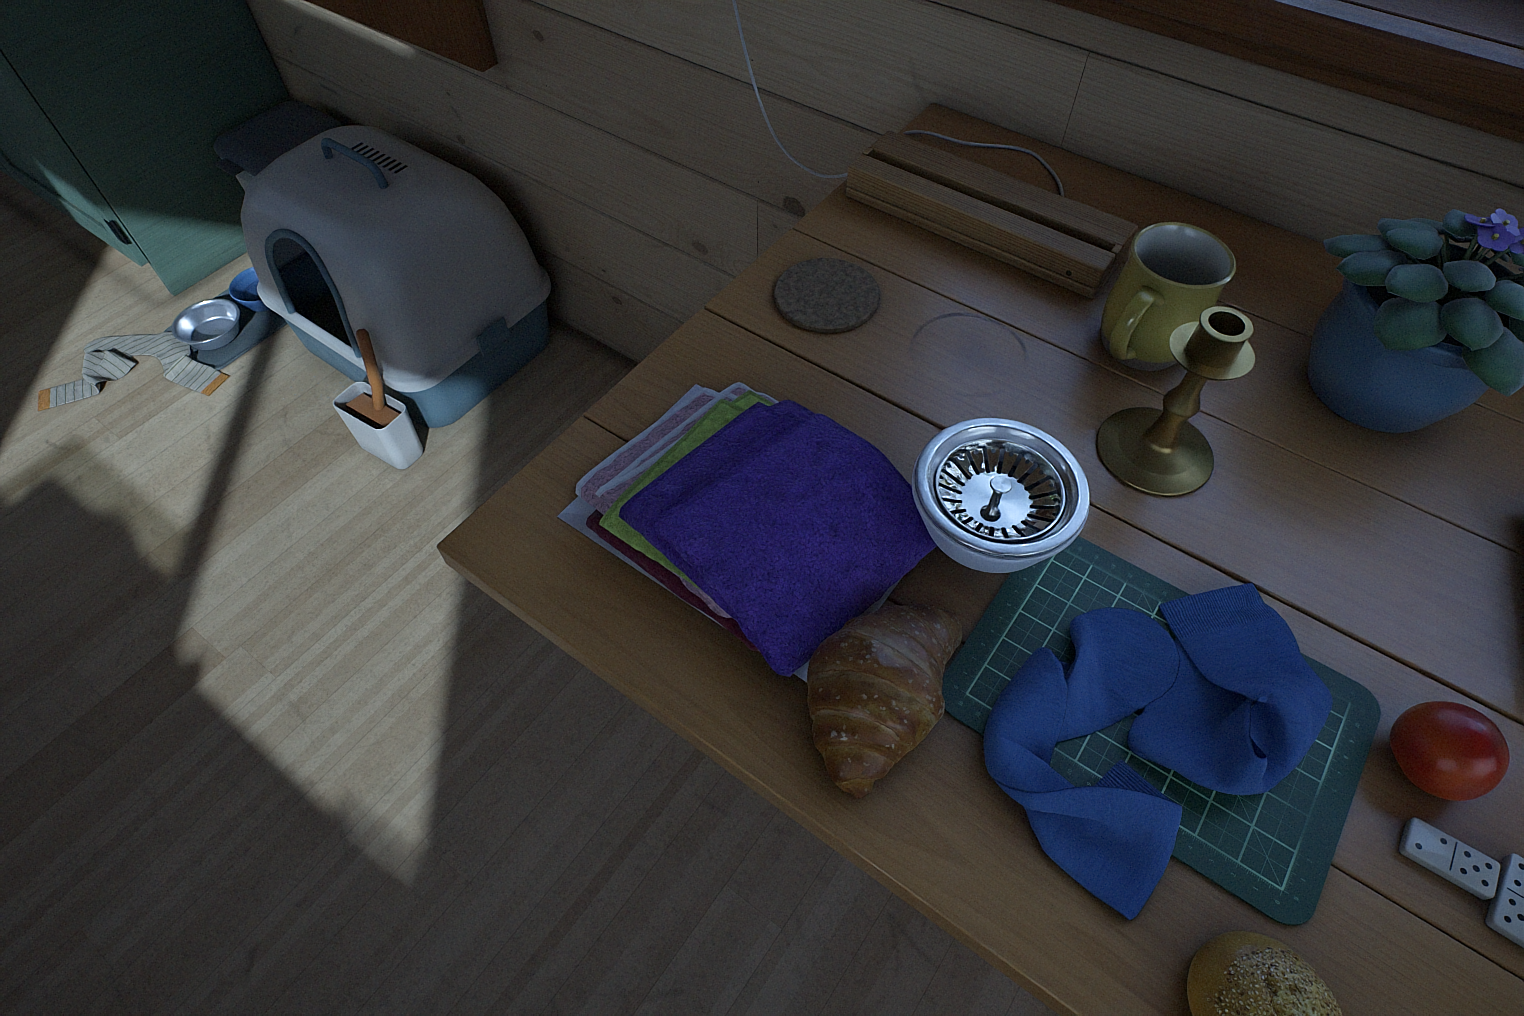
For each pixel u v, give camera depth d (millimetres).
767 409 666
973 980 1139
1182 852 513
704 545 581
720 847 1240
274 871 1227
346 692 1383
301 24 1702
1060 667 550
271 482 1629
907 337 769
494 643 1430
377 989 1140
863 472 622
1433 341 606
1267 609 602
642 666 589
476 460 1654
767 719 566
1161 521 652
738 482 614
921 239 847
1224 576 624
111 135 1687
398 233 1446
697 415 695
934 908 500
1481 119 693
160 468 1651
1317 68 737
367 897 1206
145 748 1333
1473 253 651
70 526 1576
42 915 1196
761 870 1221
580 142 1425
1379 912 495
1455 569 625
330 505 1597
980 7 888
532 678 1394
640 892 1206
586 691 1380
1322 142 785
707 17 1103
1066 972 480
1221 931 490
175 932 1182
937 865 513
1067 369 744
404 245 1448
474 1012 1124
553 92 1382
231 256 1996
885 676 526
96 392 1764
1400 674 579
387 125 1763
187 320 1848
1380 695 570
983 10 889
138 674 1405
